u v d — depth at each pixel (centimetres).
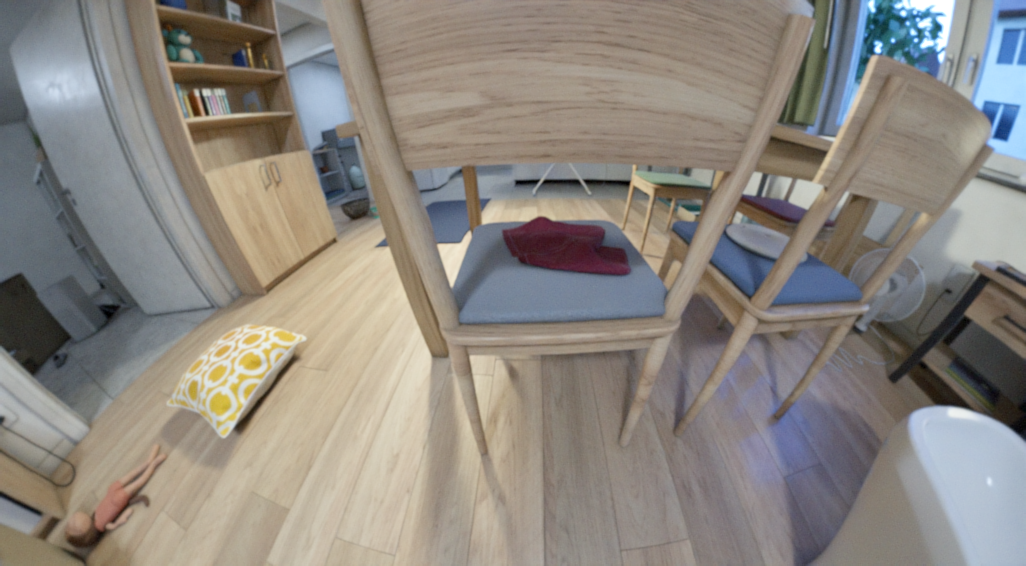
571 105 15.0
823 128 104.9
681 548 32.8
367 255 155.3
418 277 62.6
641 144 16.8
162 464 32.3
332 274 134.5
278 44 96.2
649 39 11.7
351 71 12.9
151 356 65.0
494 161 18.2
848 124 15.4
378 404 64.9
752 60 12.2
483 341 32.5
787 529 29.3
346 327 94.0
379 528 37.5
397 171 19.1
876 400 45.3
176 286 89.7
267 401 60.1
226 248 97.0
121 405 40.1
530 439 57.6
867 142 14.5
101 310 79.9
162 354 67.7
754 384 63.1
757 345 76.4
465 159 18.3
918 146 12.0
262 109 114.4
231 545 25.2
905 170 14.2
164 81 46.0
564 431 59.1
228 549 24.3
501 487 47.4
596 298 35.5
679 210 201.3
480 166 466.6
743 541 30.6
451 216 215.1
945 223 41.6
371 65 13.2
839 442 40.2
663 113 15.1
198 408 44.5
